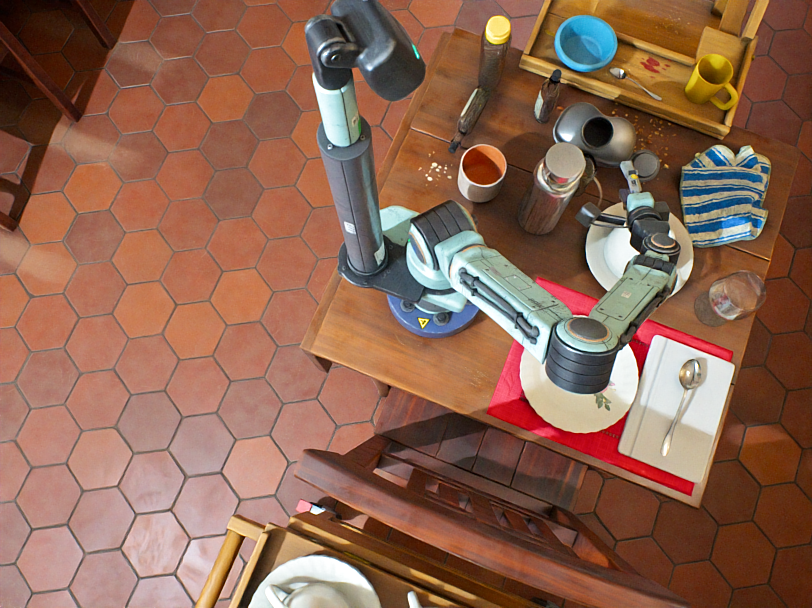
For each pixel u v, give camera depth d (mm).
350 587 998
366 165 676
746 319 1195
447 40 1360
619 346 687
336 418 1894
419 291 1007
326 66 510
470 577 1595
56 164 2083
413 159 1270
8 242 2021
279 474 1857
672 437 1135
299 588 995
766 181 1216
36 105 2133
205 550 1808
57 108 2130
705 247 1228
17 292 1983
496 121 1290
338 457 873
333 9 525
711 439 1134
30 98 2142
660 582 1788
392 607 1015
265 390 1912
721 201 1217
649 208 965
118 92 2146
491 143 1279
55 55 2178
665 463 1124
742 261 1222
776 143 1279
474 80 1311
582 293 1204
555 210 1120
